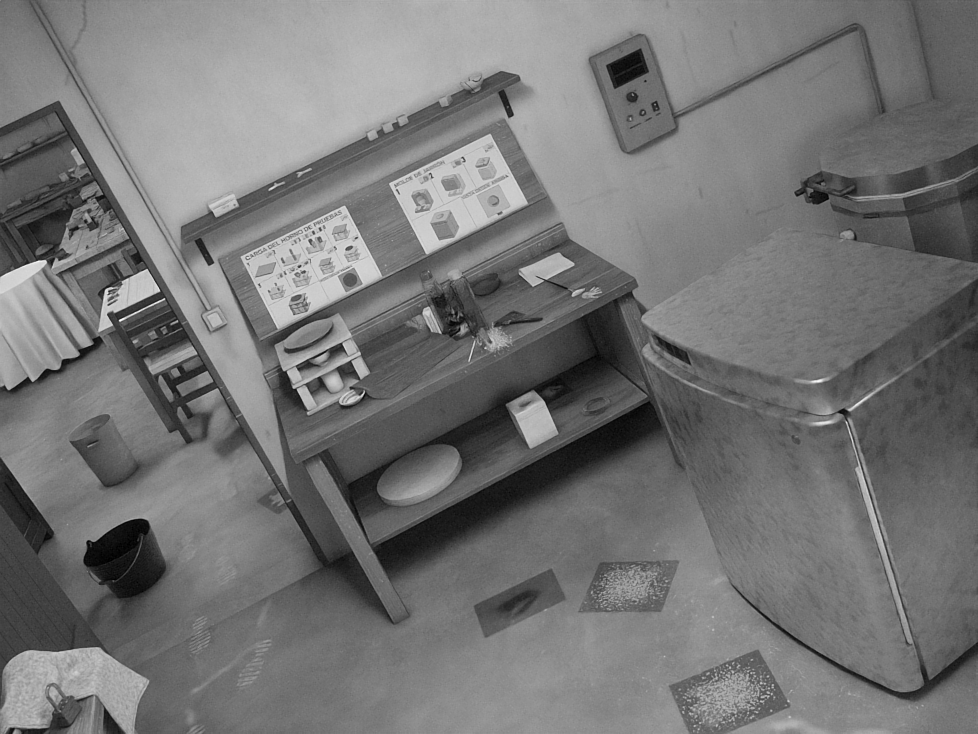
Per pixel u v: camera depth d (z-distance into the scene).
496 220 3.873
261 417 4.068
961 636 2.671
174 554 4.964
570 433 3.876
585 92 4.000
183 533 5.115
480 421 4.234
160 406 6.267
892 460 2.414
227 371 3.973
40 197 11.602
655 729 2.928
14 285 8.161
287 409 3.797
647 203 4.217
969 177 3.371
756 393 2.483
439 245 3.864
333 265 3.834
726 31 4.074
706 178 4.251
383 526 3.835
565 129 4.026
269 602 4.275
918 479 2.465
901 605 2.573
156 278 3.788
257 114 3.704
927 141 3.505
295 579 4.348
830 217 4.465
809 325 2.514
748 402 2.506
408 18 3.738
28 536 5.439
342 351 3.710
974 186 3.388
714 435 2.712
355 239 3.848
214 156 3.711
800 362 2.391
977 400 2.484
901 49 4.301
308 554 4.479
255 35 3.619
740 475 2.705
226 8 3.567
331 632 3.929
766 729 2.781
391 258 3.849
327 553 4.334
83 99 3.538
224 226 3.798
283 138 3.755
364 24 3.704
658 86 4.007
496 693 3.301
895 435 2.398
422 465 4.043
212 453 5.814
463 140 3.912
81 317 8.582
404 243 3.858
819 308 2.564
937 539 2.544
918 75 4.361
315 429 3.553
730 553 3.081
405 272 4.037
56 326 8.296
